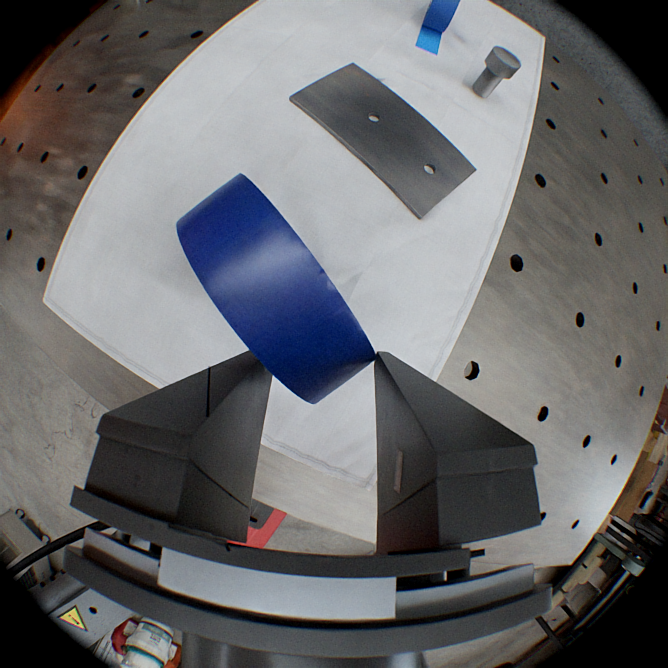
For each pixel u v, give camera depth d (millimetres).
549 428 233
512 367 228
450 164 210
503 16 210
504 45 213
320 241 216
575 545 250
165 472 50
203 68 202
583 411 236
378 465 111
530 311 227
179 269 212
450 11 156
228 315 98
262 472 222
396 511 76
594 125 224
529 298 226
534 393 230
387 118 206
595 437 239
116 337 211
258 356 104
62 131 195
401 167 209
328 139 212
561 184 224
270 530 340
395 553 74
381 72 210
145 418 57
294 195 213
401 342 221
